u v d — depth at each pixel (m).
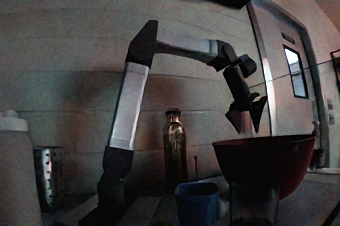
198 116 0.652
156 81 0.604
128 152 0.341
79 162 0.472
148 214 0.323
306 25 1.375
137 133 0.555
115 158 0.323
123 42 0.573
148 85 0.590
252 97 0.471
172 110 0.496
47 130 0.444
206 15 0.748
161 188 0.532
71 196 0.429
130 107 0.363
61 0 0.491
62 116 0.468
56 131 0.455
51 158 0.327
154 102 0.591
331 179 0.347
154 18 0.634
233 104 0.504
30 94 0.432
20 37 0.422
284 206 0.291
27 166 0.292
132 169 0.533
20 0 0.417
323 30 1.762
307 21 1.432
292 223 0.220
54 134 0.452
